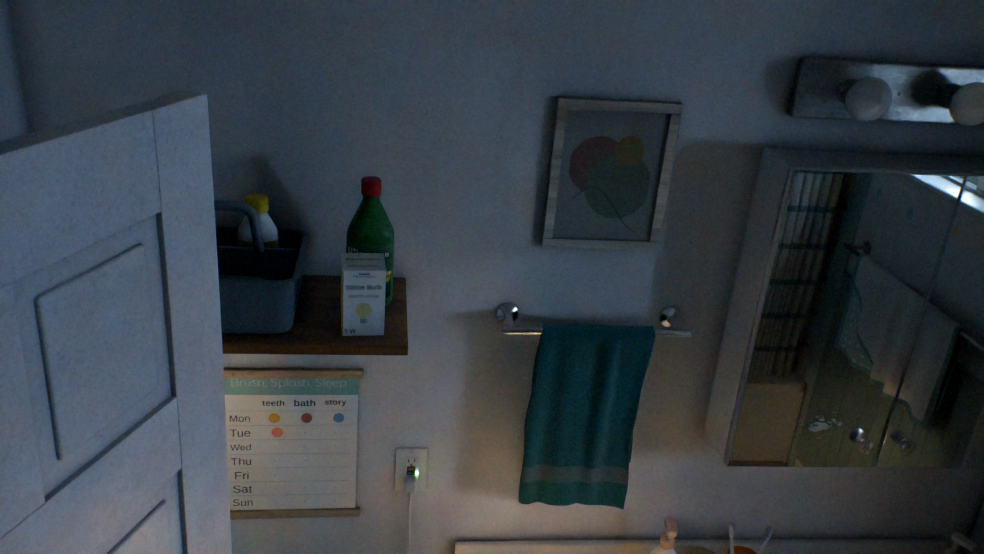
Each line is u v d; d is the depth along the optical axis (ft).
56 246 3.064
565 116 5.282
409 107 5.204
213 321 4.147
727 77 5.356
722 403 6.092
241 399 5.870
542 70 5.204
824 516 6.920
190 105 3.668
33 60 4.872
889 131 5.628
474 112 5.261
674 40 5.224
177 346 3.894
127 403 3.636
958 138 5.704
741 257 5.835
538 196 5.532
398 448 6.194
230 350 4.681
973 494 6.991
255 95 5.077
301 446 6.079
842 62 5.306
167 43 4.909
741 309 5.813
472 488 6.427
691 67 5.303
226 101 5.073
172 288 3.775
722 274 5.921
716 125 5.475
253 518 6.251
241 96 5.070
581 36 5.149
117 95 4.994
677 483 6.624
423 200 5.455
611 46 5.194
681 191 5.632
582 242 5.644
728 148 5.547
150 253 3.631
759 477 6.687
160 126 3.499
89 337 3.331
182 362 3.957
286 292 4.681
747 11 5.205
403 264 5.620
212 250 4.026
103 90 4.975
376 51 5.050
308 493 6.248
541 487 6.145
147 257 3.616
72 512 3.417
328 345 4.737
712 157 5.560
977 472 6.901
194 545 4.377
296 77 5.060
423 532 6.541
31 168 2.892
